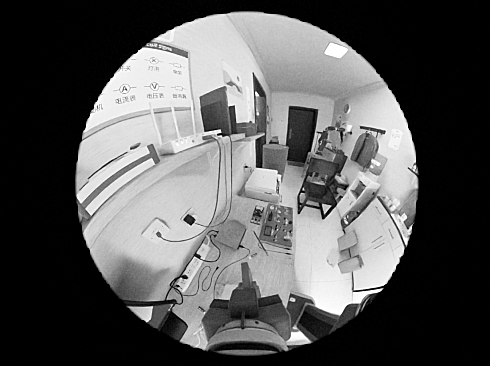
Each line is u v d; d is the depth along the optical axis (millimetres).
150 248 175
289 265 318
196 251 387
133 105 74
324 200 978
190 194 379
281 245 415
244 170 1010
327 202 967
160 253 210
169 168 125
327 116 1787
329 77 592
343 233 847
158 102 139
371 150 584
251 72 623
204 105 278
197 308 138
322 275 521
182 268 304
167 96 155
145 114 122
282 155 1601
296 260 768
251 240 458
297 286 514
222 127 306
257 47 380
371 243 297
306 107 1927
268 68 863
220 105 251
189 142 179
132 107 75
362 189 749
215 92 234
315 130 2239
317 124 2101
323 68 451
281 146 1764
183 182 333
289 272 288
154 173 100
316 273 568
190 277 250
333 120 1700
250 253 396
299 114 2267
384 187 389
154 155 104
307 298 296
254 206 673
